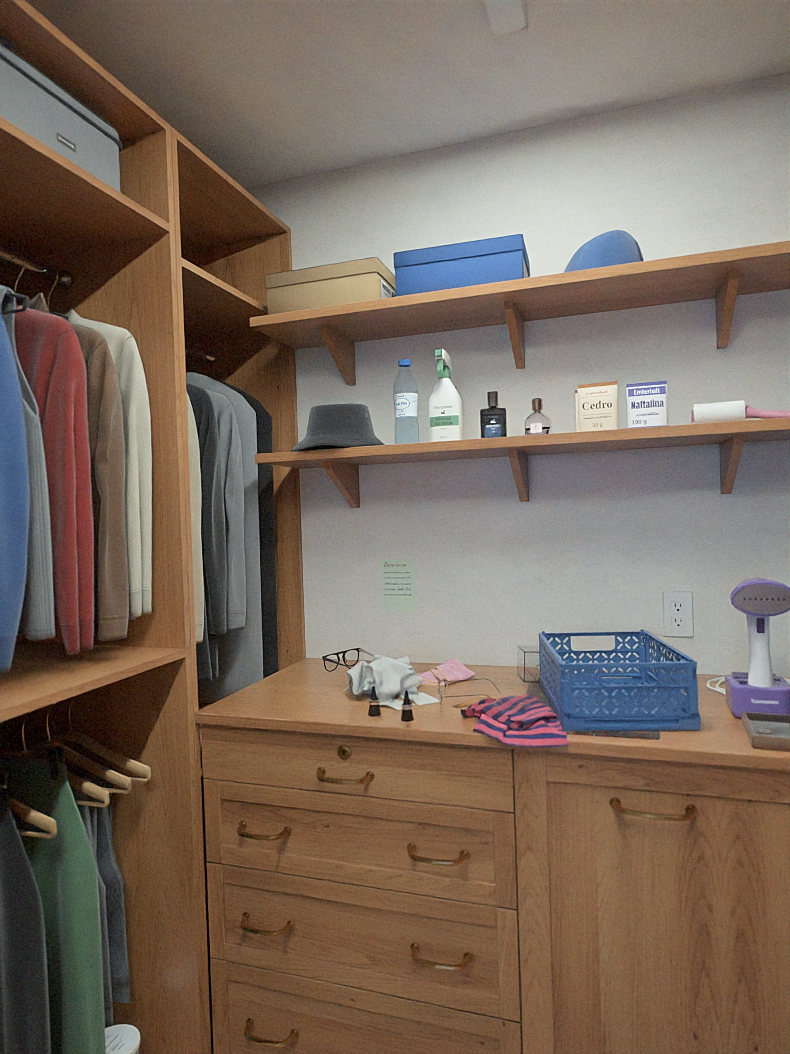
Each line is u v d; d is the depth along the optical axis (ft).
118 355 4.670
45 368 4.091
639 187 5.553
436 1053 4.424
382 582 6.356
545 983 4.157
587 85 5.270
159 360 4.800
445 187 6.077
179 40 4.626
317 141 5.930
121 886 4.775
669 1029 3.956
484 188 5.964
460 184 6.032
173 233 4.785
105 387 4.300
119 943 4.784
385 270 5.695
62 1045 4.189
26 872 3.773
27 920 3.752
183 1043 4.874
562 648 5.209
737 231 5.329
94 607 4.480
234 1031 4.921
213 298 5.615
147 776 4.749
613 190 5.619
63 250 5.005
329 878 4.615
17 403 3.651
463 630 6.121
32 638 3.872
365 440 5.615
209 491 5.375
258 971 4.814
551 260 5.794
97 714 5.053
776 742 3.736
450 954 4.377
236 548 5.825
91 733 5.076
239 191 5.671
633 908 4.005
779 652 5.305
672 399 5.511
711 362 5.412
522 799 4.176
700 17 4.574
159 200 4.767
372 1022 4.566
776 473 5.282
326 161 6.269
